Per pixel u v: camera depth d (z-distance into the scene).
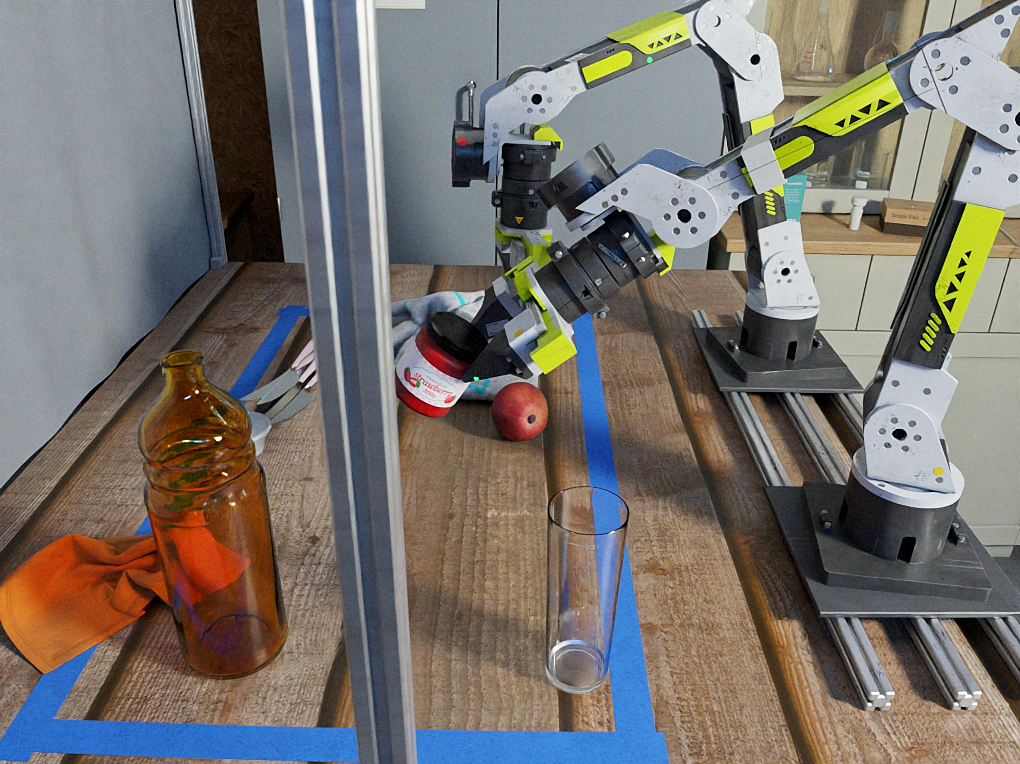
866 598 0.711
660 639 0.703
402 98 1.638
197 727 0.613
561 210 0.727
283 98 1.635
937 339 0.650
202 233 1.438
